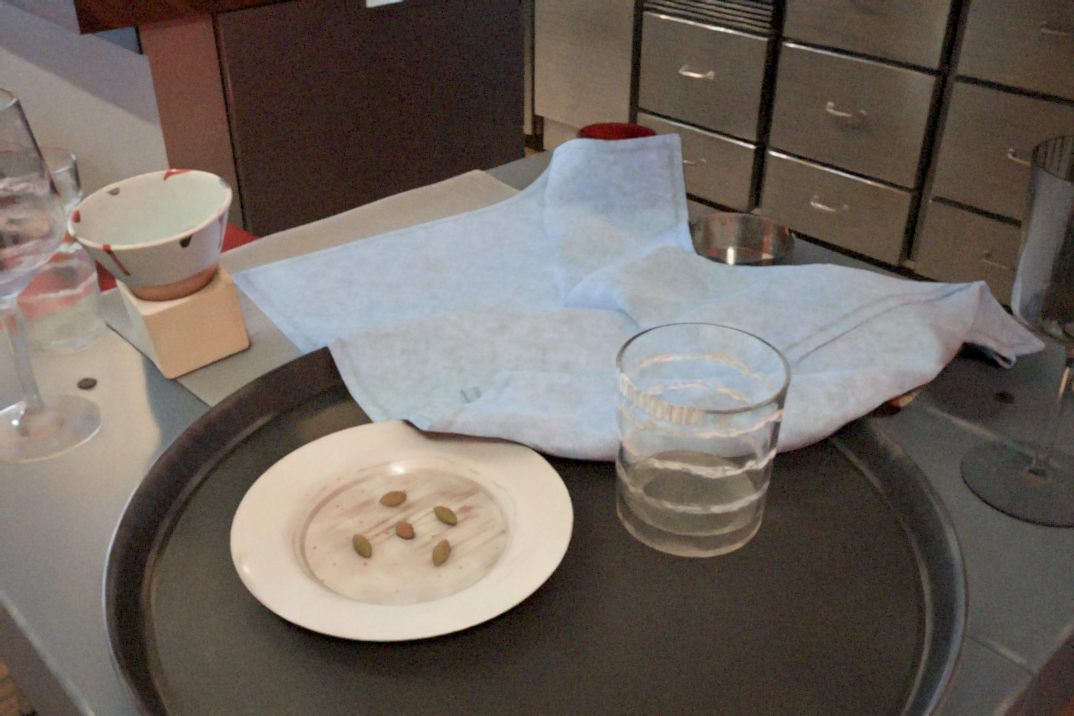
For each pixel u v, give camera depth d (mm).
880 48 2478
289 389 619
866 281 674
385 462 554
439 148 1789
